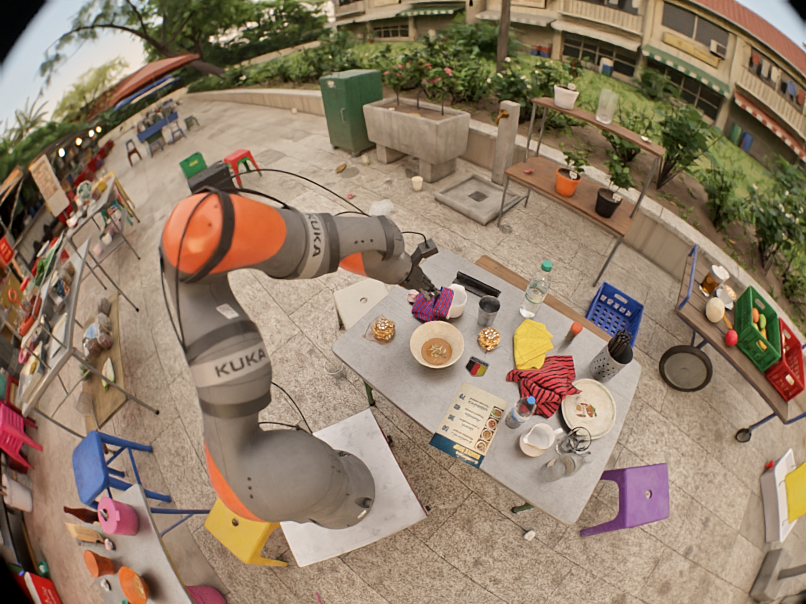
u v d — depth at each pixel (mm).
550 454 705
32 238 2345
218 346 356
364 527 671
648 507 716
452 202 2172
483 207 2173
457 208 2174
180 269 335
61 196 2418
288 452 409
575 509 604
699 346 1114
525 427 758
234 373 365
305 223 498
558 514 603
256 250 391
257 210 384
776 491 570
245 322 402
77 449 661
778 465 651
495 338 896
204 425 369
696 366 1076
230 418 365
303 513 392
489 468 698
